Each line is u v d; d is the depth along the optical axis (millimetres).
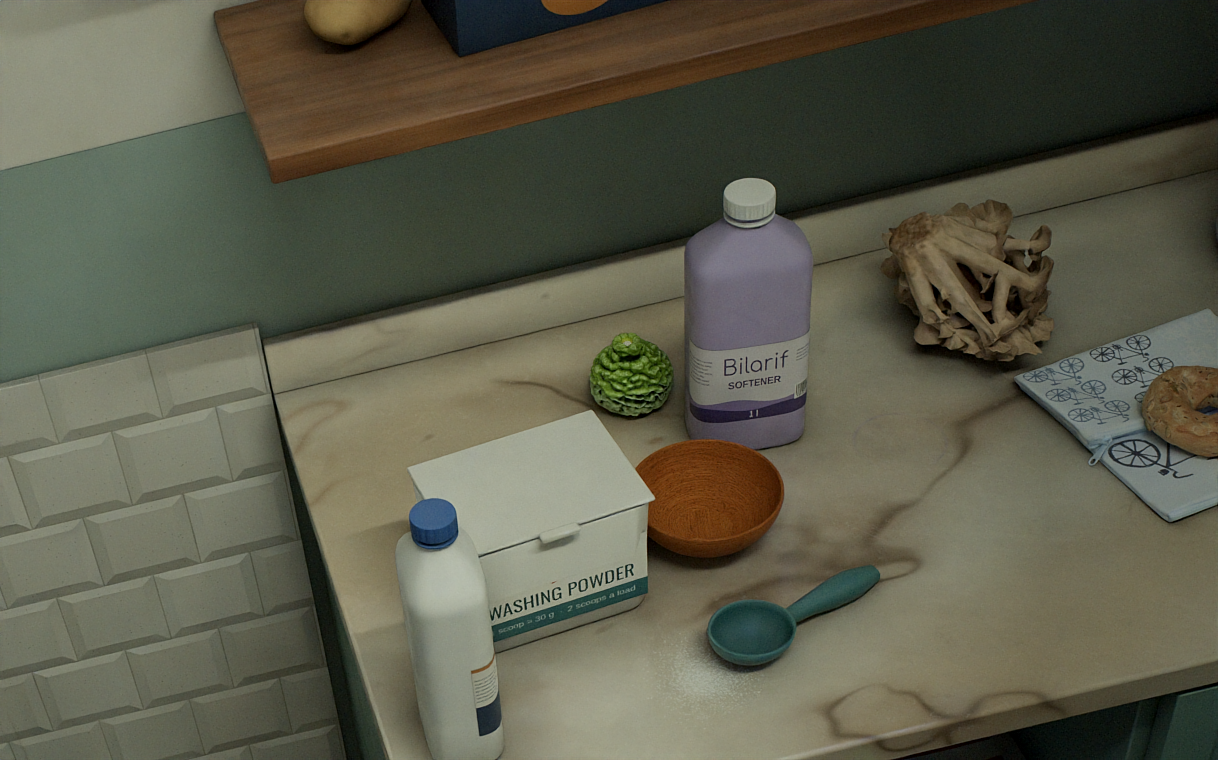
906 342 1660
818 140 1680
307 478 1673
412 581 1295
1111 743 1483
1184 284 1650
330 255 1683
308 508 1659
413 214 1667
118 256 1649
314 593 1975
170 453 1800
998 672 1384
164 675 2010
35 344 1700
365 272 1702
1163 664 1363
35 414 1742
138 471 1809
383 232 1675
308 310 1721
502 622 1454
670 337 1723
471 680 1336
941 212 1739
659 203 1700
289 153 1333
